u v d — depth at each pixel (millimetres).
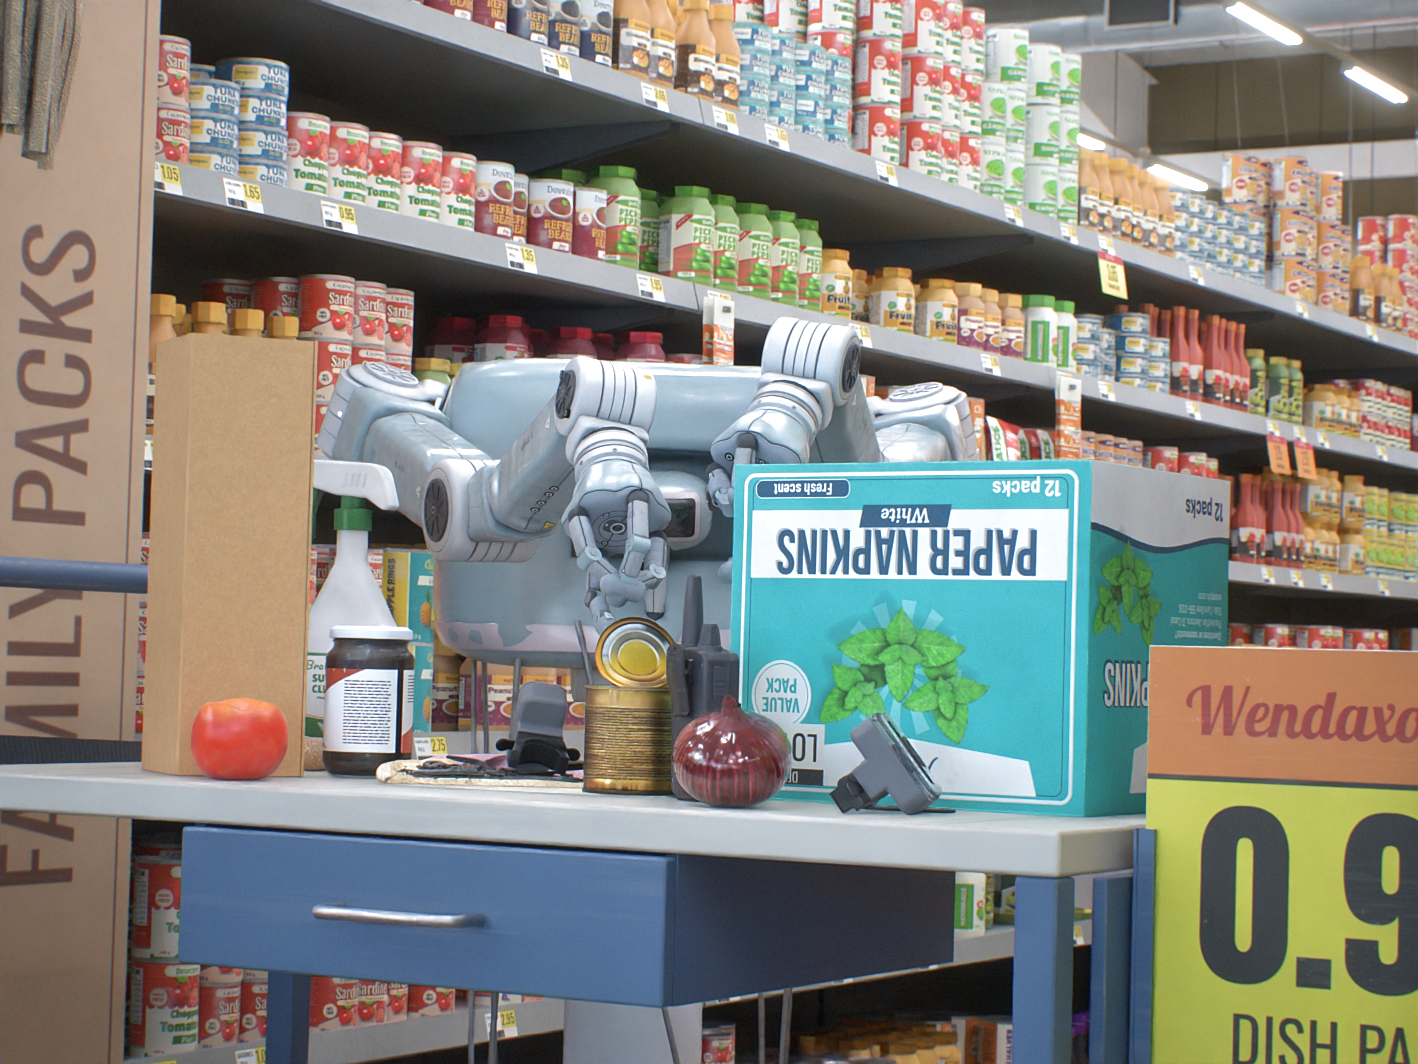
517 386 3000
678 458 3143
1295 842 1972
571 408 2511
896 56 4872
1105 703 2174
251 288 3683
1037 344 5378
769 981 2224
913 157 4981
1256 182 6490
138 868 3334
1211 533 2326
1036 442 5412
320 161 3601
